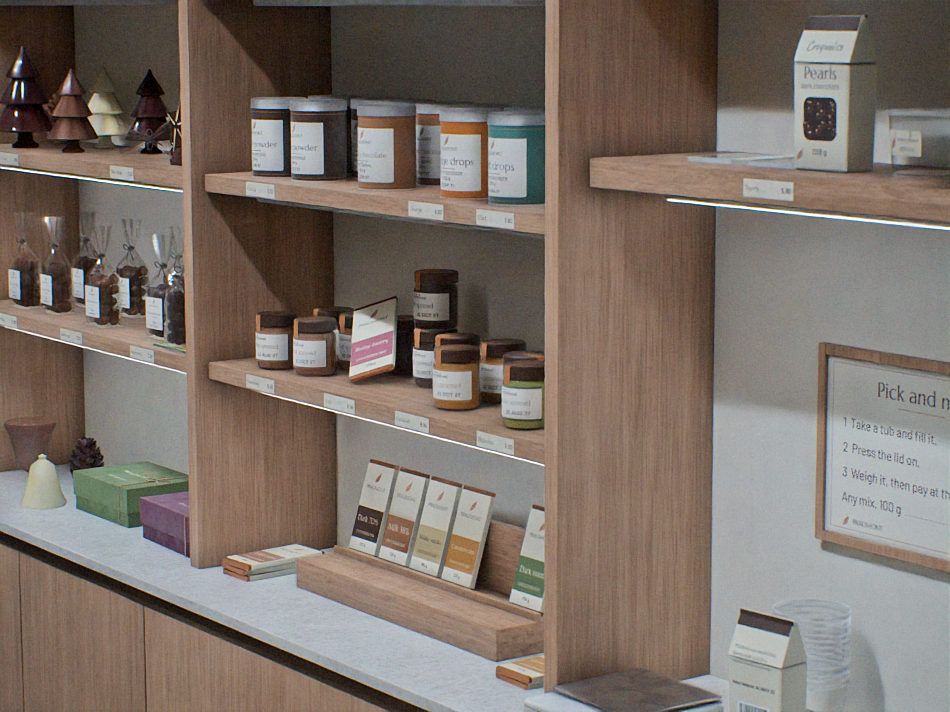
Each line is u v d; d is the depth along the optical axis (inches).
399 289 156.70
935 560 118.70
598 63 124.32
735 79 128.31
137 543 167.21
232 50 156.20
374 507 154.46
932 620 119.99
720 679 133.49
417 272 146.25
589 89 124.18
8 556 174.90
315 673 141.82
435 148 144.77
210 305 157.53
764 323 128.17
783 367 127.26
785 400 127.37
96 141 190.31
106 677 163.40
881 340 121.14
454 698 129.99
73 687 167.85
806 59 113.64
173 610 158.43
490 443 132.34
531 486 146.73
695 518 132.29
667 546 131.29
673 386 130.14
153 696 157.89
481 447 133.12
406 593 145.09
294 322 151.44
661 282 128.72
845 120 112.05
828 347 123.54
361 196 140.83
